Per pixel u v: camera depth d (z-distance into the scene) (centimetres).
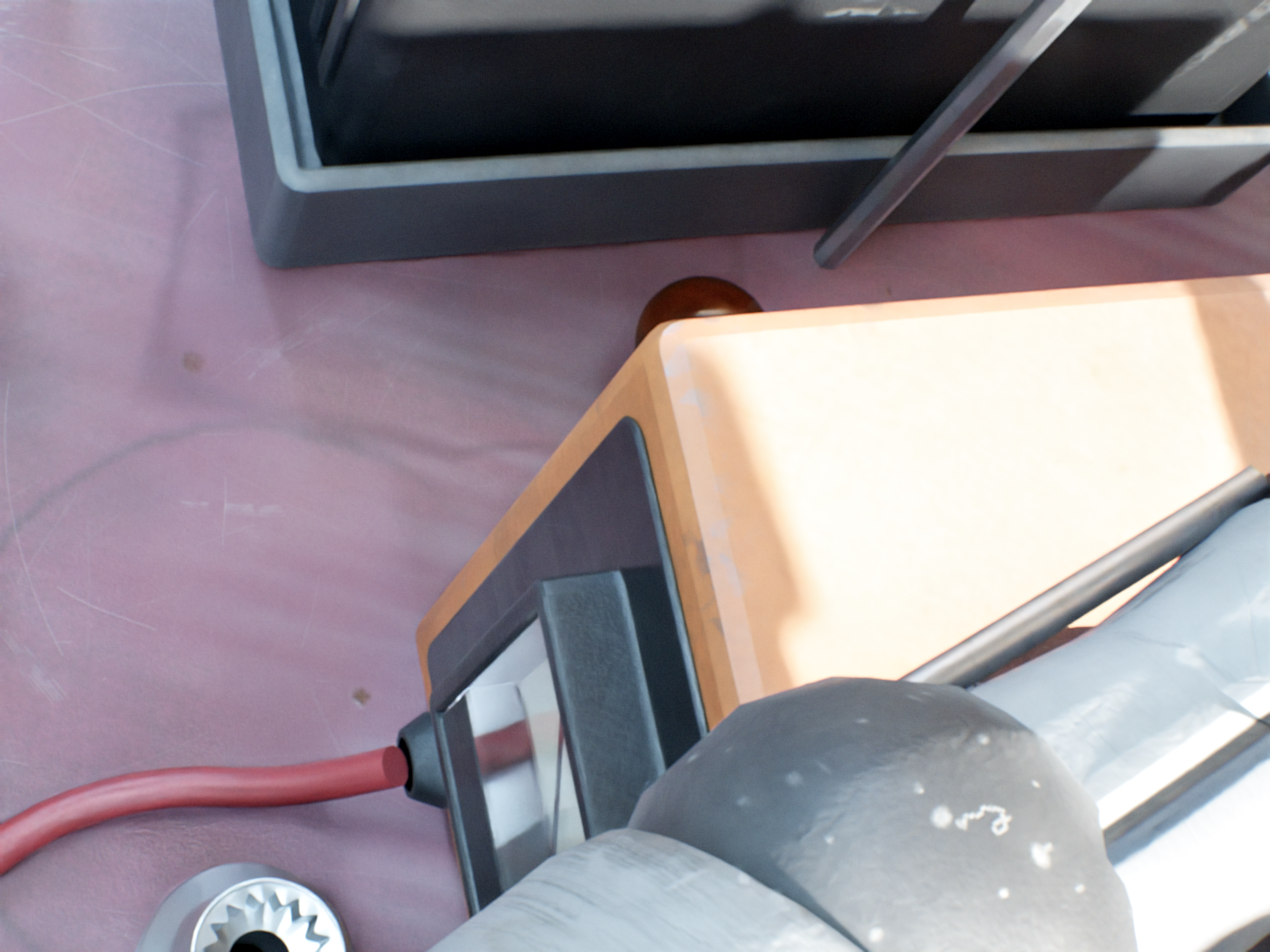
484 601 25.0
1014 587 18.9
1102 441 19.7
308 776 27.3
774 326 19.0
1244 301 20.8
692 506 18.4
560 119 30.0
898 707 7.4
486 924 7.1
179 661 29.2
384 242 31.1
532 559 22.8
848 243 33.2
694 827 7.3
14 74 31.1
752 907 6.7
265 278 31.3
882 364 19.2
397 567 30.6
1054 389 19.7
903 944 6.8
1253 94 35.2
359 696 29.8
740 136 31.9
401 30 26.5
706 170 30.8
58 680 28.6
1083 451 19.6
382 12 26.2
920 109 32.2
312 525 30.4
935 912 6.9
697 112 30.7
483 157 29.6
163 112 31.6
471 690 23.3
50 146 30.9
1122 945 7.1
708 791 7.4
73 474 29.6
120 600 29.2
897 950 6.8
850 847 6.9
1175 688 7.9
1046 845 7.1
